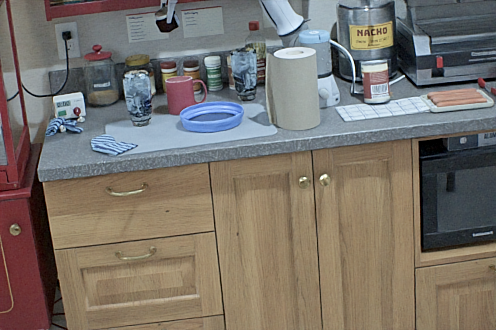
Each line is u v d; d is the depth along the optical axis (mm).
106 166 2681
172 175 2739
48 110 3250
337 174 2802
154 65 3221
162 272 2834
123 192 2693
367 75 2903
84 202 2736
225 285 2869
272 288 2891
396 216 2857
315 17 3248
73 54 3193
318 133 2742
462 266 2939
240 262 2852
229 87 3212
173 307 2874
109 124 2951
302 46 2919
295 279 2897
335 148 2766
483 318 3010
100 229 2768
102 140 2811
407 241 2889
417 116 2808
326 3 3237
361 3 3078
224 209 2790
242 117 2878
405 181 2824
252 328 2934
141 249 2802
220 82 3188
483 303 2992
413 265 2917
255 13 3221
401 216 2859
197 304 2880
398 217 2859
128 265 2823
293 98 2747
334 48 3270
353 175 2803
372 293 2934
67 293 2822
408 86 3074
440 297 2974
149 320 2880
